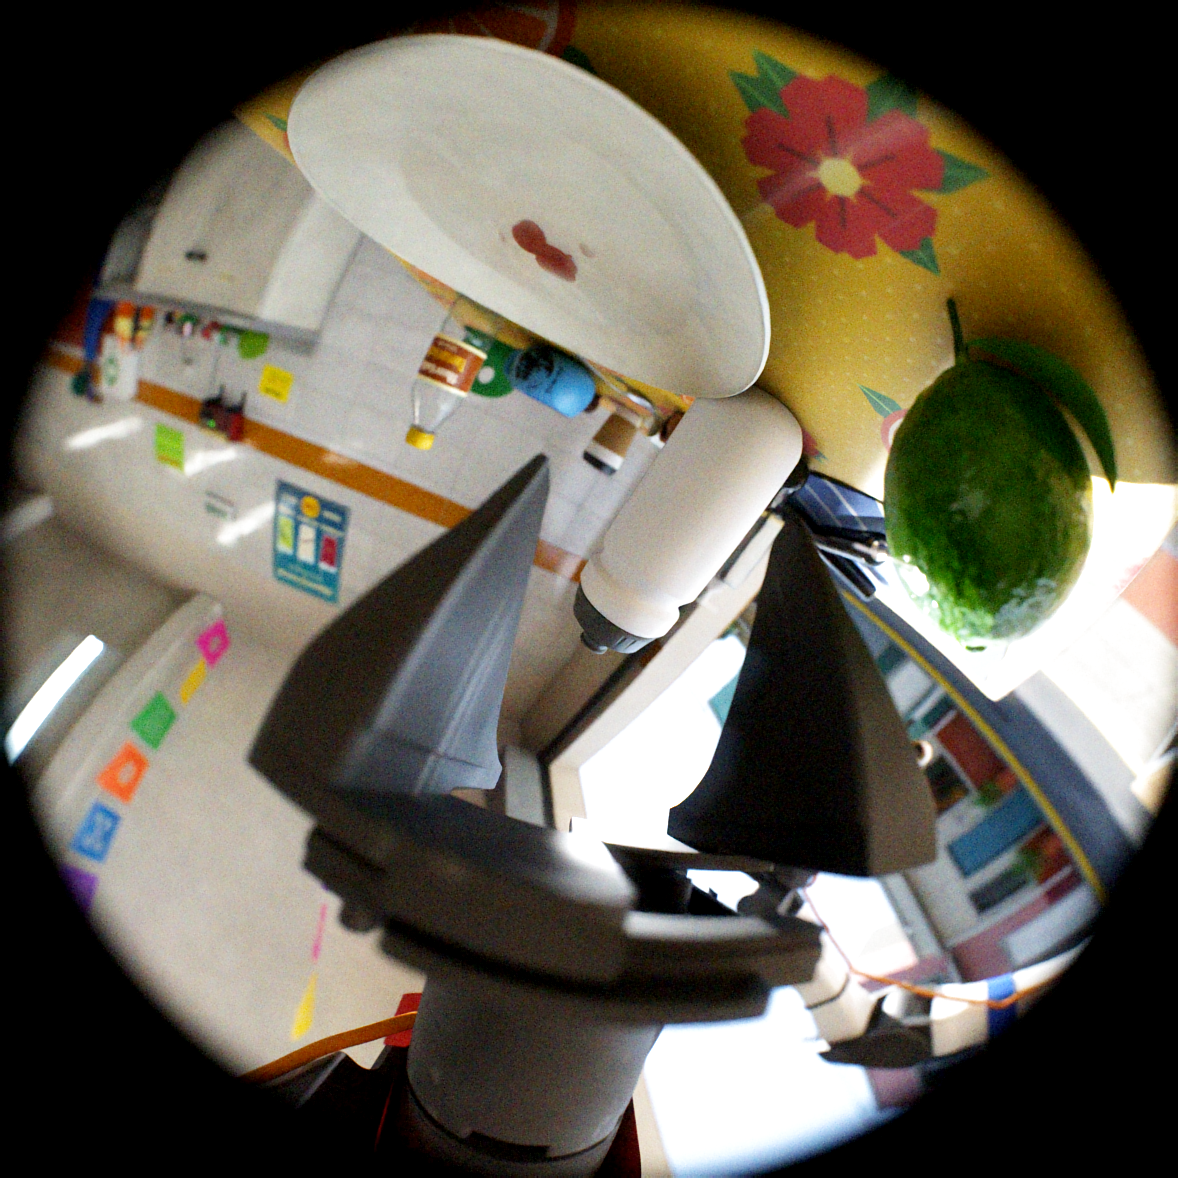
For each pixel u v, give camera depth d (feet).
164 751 1.937
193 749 2.436
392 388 3.300
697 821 0.263
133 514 2.292
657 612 0.596
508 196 0.175
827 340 0.209
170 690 2.604
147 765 1.429
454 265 0.380
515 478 0.210
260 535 3.799
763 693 0.215
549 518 4.956
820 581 0.175
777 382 0.363
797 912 0.678
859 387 0.236
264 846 2.388
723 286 0.188
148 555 2.881
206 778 2.344
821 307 0.173
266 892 1.869
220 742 2.944
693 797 0.293
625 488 4.891
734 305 0.202
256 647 4.741
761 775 0.184
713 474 0.464
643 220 0.167
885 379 0.192
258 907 1.599
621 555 0.568
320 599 4.824
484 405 3.766
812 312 0.187
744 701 0.243
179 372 1.662
